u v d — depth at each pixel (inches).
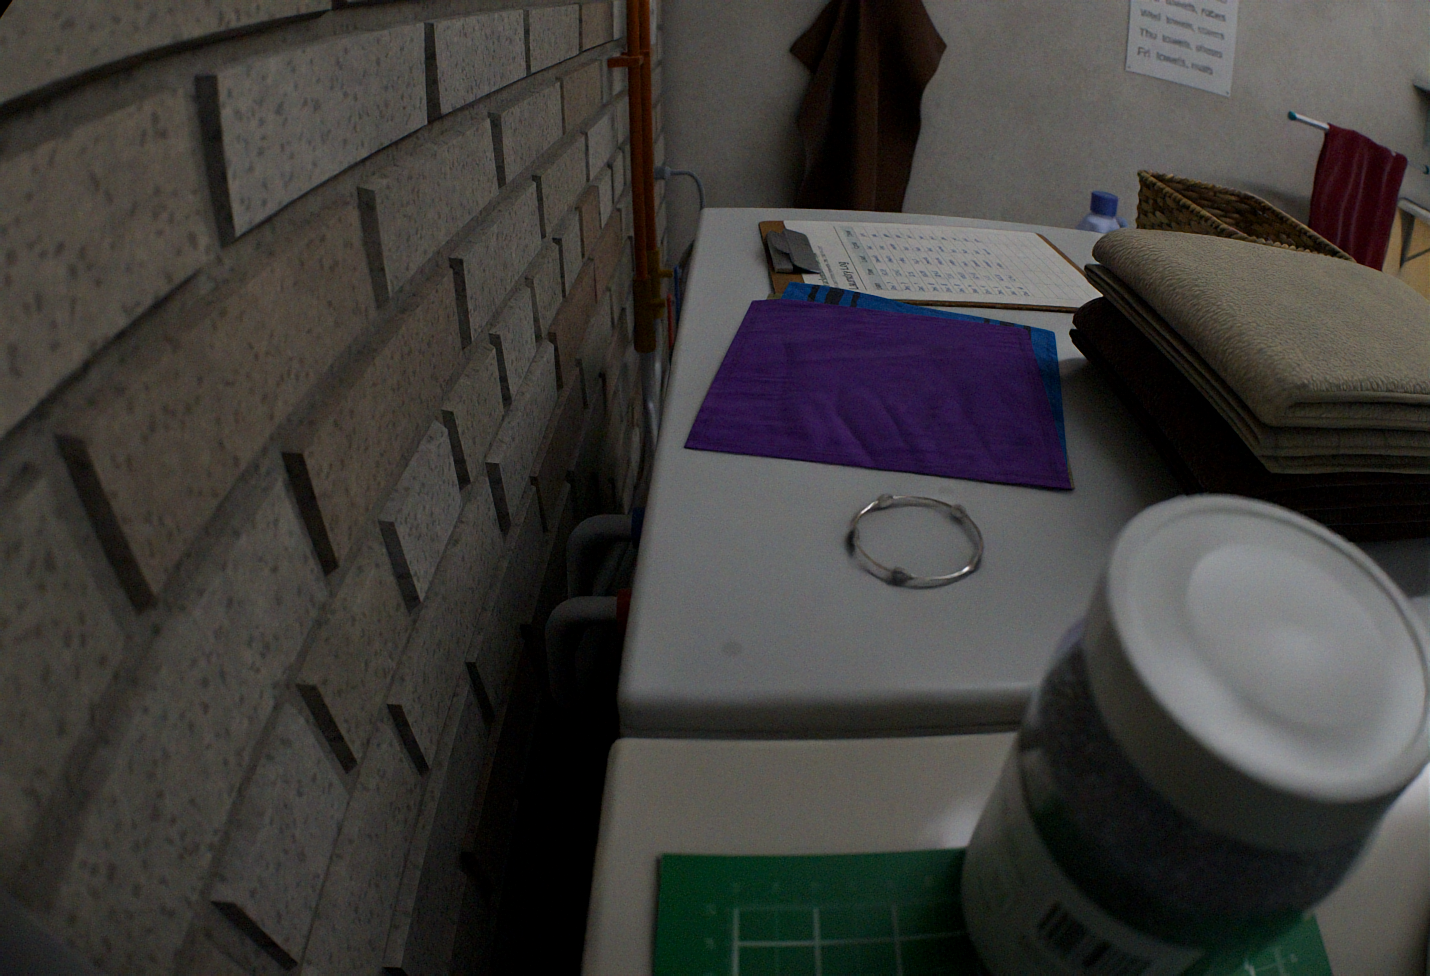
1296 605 5.99
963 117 60.03
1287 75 53.24
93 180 5.56
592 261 34.49
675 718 12.44
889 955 8.65
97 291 5.99
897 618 13.66
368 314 13.11
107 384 6.60
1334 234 54.88
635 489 51.42
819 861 9.82
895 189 64.19
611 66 34.31
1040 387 20.23
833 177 63.28
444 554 18.36
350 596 12.95
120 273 6.34
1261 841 4.74
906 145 61.70
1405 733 4.66
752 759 11.33
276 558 10.33
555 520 29.36
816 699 12.33
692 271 26.98
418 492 16.00
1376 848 8.80
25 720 4.86
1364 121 54.22
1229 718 5.06
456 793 17.65
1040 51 55.76
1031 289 26.04
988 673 12.60
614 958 8.74
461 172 17.32
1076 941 6.35
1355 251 56.24
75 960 2.44
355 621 12.90
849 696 12.34
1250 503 7.16
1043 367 21.29
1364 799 4.23
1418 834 8.76
